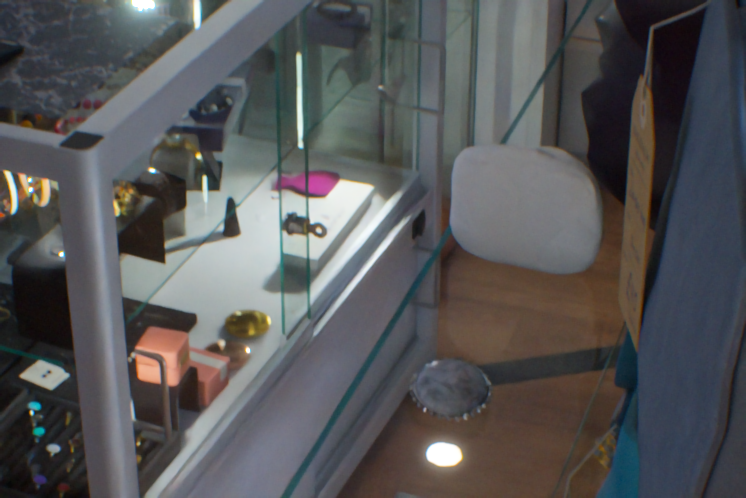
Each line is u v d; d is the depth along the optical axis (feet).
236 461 7.248
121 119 5.663
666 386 1.678
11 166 5.656
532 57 10.234
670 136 2.283
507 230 2.324
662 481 1.580
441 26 8.340
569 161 2.255
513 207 2.302
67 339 6.187
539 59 10.224
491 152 2.281
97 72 5.944
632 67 2.383
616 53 2.420
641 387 1.903
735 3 1.839
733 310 1.393
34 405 7.176
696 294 1.576
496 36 10.256
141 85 5.864
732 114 1.624
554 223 2.291
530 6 10.068
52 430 7.100
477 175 2.301
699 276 1.580
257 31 6.450
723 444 1.444
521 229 2.314
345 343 8.382
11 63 6.018
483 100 10.526
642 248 1.957
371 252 8.376
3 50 6.020
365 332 8.614
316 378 8.125
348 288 8.137
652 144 1.890
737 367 1.403
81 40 6.161
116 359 5.998
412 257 9.025
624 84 2.363
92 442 6.184
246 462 7.413
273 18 6.554
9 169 5.666
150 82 5.882
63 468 6.901
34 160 5.601
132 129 5.733
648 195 1.917
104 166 5.596
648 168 1.916
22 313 6.220
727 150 1.590
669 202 1.990
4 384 7.332
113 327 5.922
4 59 6.006
